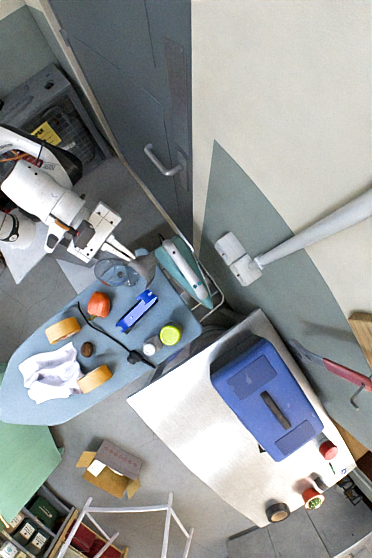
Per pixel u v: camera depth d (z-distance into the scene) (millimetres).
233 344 759
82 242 371
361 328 238
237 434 745
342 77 89
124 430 1602
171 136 522
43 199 344
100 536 1437
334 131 132
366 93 85
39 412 746
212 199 503
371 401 335
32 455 1158
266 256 393
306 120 147
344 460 735
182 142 491
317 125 142
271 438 569
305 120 148
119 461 1439
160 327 761
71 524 1357
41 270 1652
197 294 669
